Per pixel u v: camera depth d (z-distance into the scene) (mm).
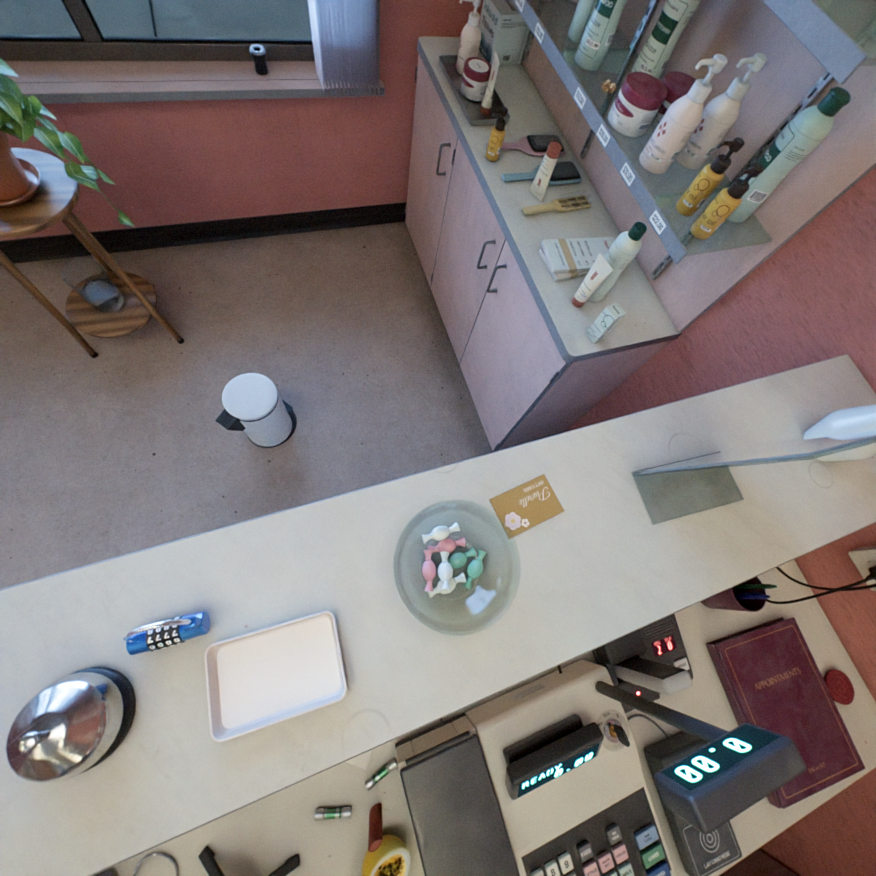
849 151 639
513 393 1278
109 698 355
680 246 709
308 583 440
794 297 772
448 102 1195
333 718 401
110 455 1442
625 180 785
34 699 340
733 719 747
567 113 1190
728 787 342
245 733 372
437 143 1360
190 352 1629
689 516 545
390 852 560
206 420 1542
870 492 610
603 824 604
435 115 1321
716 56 624
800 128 617
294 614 427
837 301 712
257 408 1305
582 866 581
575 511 521
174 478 1450
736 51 750
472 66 1157
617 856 589
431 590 440
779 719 737
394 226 2046
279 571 439
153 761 367
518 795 563
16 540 1305
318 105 1484
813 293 742
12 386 1471
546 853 580
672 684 587
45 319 1580
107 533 1354
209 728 382
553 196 1122
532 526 503
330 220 1936
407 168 1822
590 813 604
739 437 606
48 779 325
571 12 1086
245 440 1540
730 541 542
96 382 1525
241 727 383
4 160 972
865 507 598
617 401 1314
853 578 794
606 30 799
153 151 1451
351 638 428
